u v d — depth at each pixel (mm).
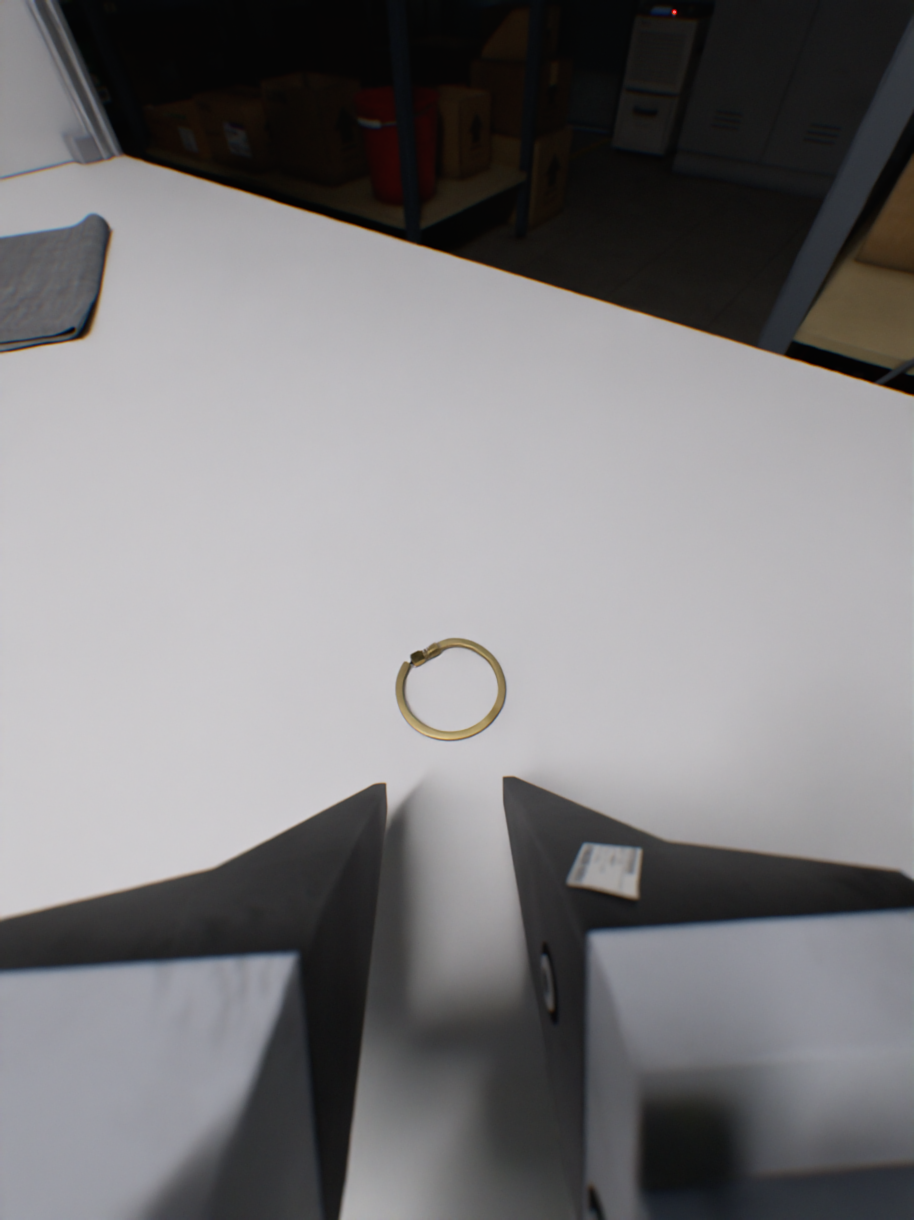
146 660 148
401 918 110
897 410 221
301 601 161
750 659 148
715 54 2342
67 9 2669
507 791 97
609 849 61
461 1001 102
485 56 1919
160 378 238
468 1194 87
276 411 222
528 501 188
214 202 381
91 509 186
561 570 168
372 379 237
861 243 739
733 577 166
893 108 439
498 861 117
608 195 2507
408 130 1481
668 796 125
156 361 247
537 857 66
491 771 129
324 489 192
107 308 280
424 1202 86
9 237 330
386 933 109
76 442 209
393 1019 100
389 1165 89
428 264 313
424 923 110
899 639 152
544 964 61
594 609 159
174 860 117
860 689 142
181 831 121
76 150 430
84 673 146
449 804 124
